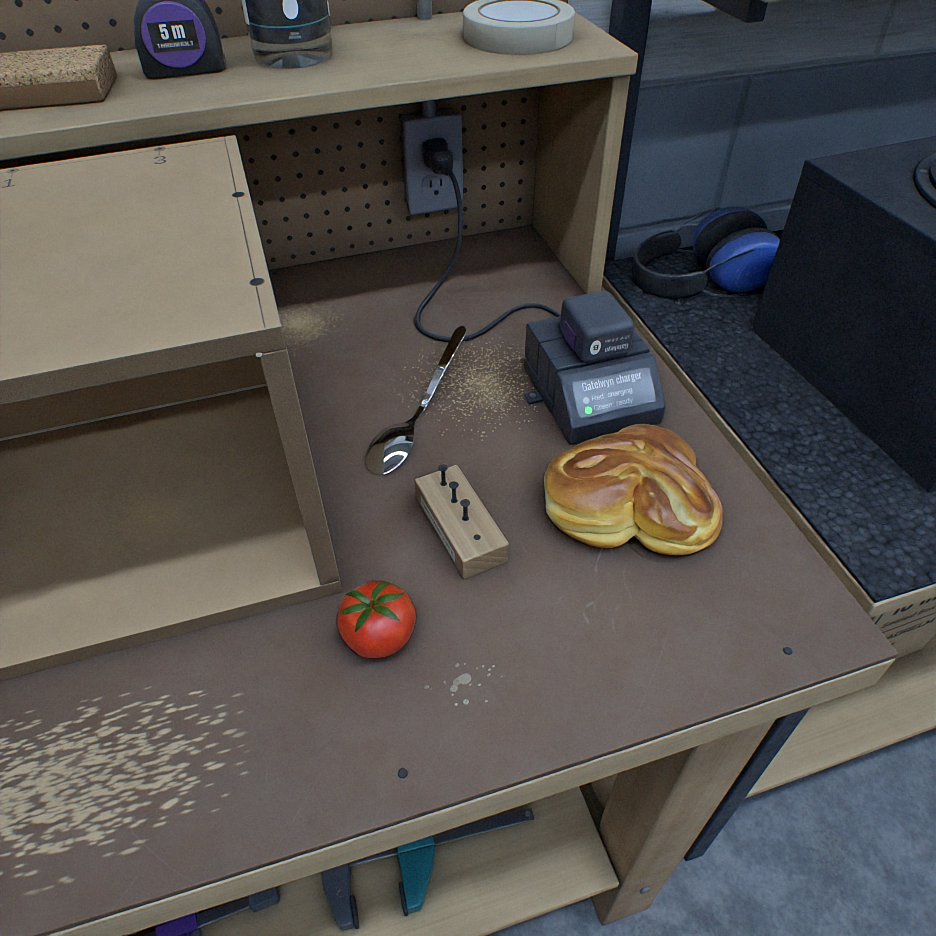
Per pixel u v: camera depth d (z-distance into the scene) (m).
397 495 0.670
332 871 0.996
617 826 0.963
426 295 0.893
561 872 1.013
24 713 0.529
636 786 0.854
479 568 0.603
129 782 0.494
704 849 1.211
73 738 0.515
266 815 0.478
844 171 0.757
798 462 0.774
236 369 0.733
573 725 0.517
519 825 1.057
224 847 0.465
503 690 0.537
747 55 0.952
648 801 0.826
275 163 0.847
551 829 1.052
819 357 0.836
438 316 0.862
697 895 1.201
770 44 0.951
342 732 0.516
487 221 0.982
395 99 0.652
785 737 0.896
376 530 0.642
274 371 0.430
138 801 0.485
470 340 0.829
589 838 1.043
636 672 0.545
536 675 0.545
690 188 1.070
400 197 0.922
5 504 0.648
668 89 0.953
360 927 0.970
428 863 1.001
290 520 0.630
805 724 1.198
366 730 0.517
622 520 0.605
